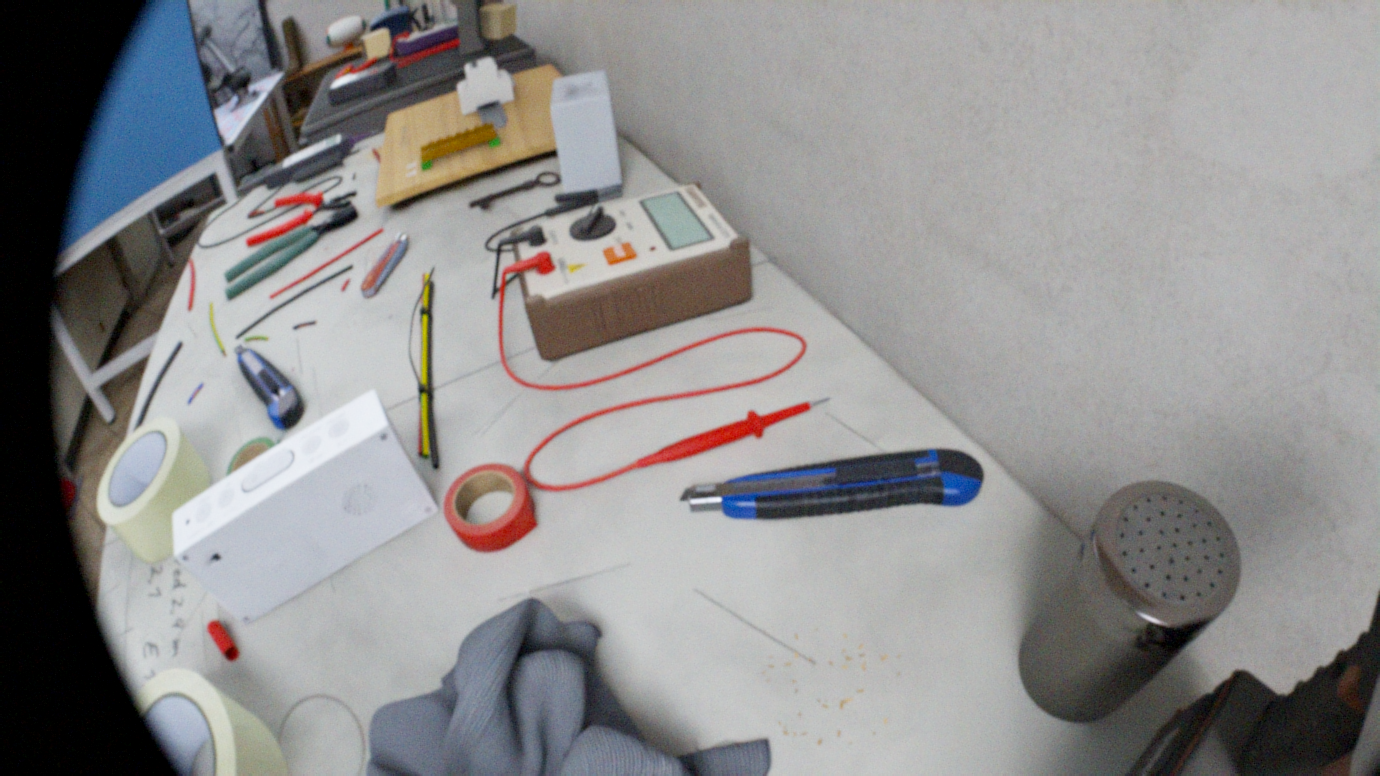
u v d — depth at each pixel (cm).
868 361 46.1
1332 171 18.4
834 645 30.4
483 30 111.8
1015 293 39.2
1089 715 25.0
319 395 44.2
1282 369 23.9
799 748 26.3
